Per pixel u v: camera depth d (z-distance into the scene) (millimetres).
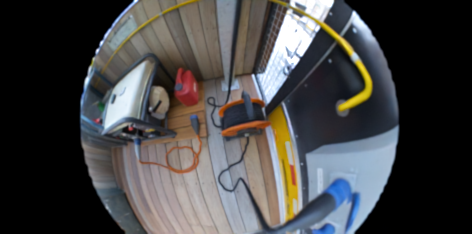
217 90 848
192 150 691
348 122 149
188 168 650
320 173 177
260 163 705
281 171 642
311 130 320
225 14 249
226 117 518
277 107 583
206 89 847
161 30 256
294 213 404
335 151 151
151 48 330
